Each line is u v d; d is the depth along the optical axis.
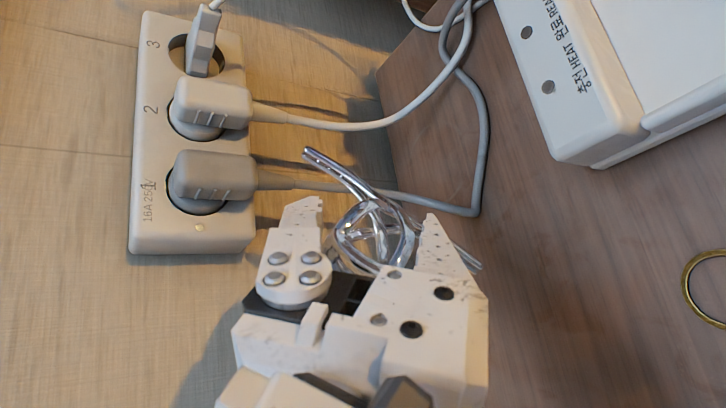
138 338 0.240
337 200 0.356
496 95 0.288
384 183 0.393
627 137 0.179
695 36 0.174
